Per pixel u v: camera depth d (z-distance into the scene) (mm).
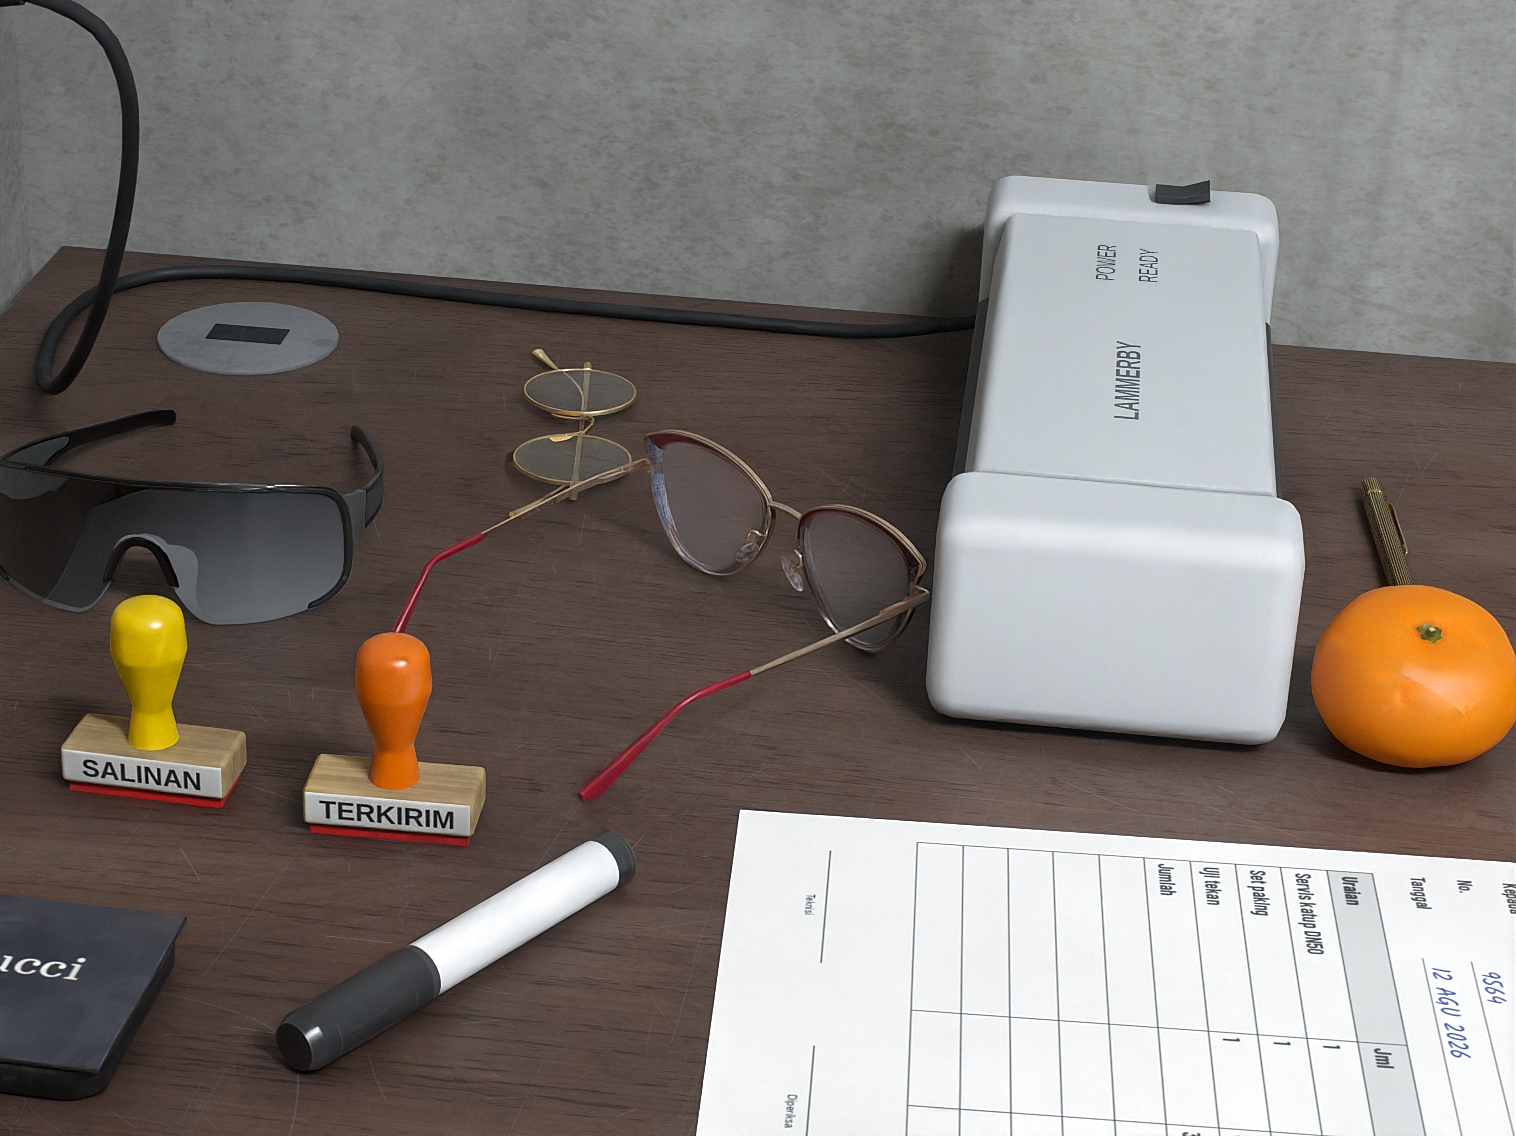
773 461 1258
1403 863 1007
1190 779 1049
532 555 1176
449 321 1373
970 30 1346
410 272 1425
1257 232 1291
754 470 1250
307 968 932
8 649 1097
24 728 1049
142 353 1329
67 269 1408
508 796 1023
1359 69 1334
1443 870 1004
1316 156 1352
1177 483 1070
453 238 1415
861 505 1225
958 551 1038
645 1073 892
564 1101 879
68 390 1292
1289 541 1032
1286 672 1048
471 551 1177
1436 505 1246
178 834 994
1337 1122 884
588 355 1345
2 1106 868
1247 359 1168
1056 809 1029
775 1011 921
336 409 1286
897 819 1019
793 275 1404
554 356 1343
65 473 1099
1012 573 1039
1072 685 1055
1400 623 1052
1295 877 997
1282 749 1069
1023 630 1048
